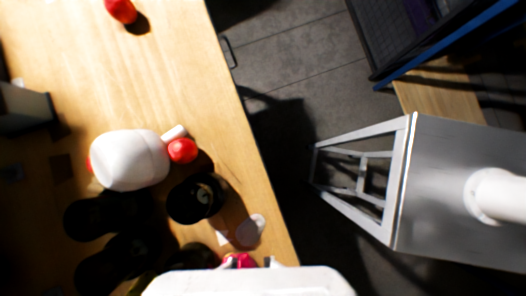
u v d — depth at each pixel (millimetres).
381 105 1289
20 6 362
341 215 1258
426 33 819
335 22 1303
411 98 1100
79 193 352
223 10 1290
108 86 360
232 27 1287
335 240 1251
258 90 1275
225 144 360
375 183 1270
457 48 1313
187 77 363
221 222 355
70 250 348
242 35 1286
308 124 1274
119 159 243
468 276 1261
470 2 645
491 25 1326
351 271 1246
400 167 356
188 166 358
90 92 359
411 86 1103
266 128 1268
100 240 350
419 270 1256
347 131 1278
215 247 353
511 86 1313
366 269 1249
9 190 349
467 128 342
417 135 339
